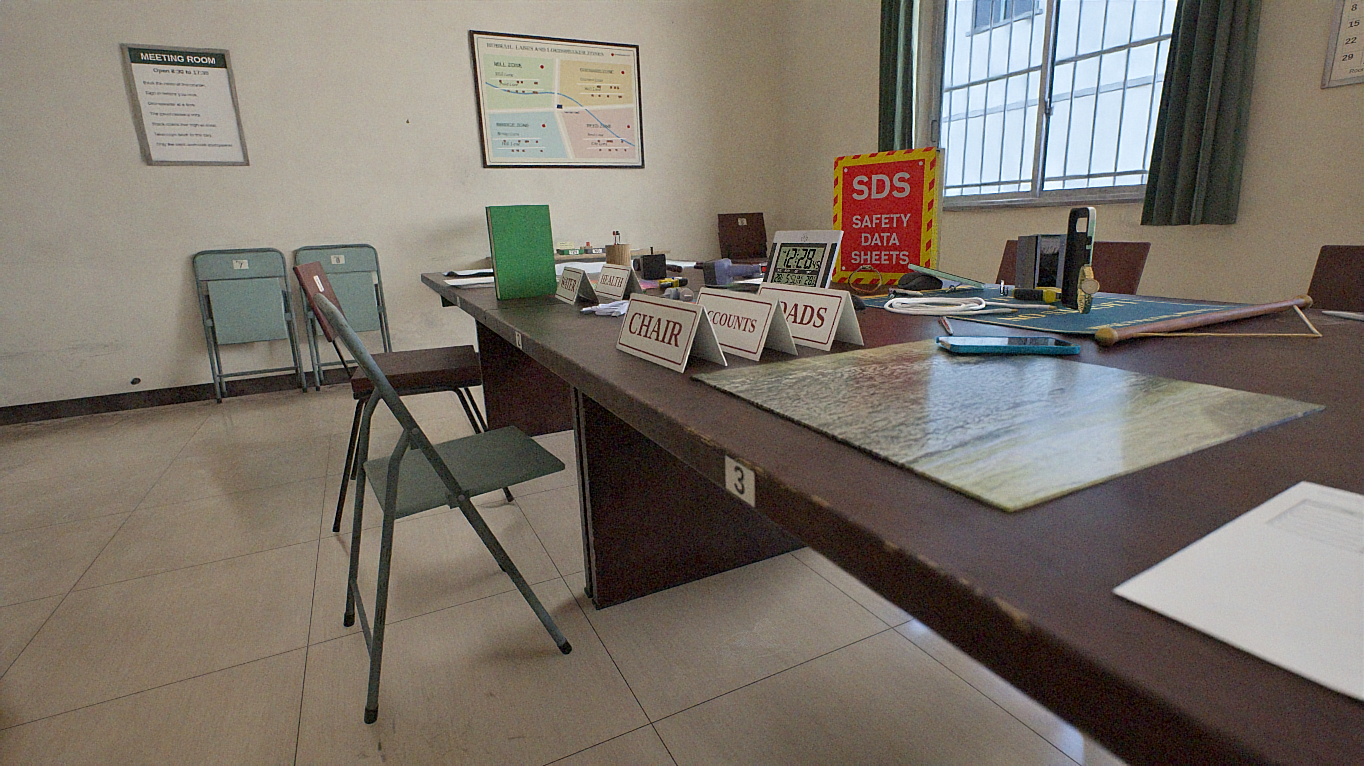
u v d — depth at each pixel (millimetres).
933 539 340
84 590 1768
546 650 1446
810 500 398
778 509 431
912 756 1127
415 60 3961
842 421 531
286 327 3931
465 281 1985
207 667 1431
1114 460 428
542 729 1218
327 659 1443
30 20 3194
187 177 3582
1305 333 826
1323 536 325
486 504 2225
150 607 1674
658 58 4629
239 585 1764
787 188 5217
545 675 1365
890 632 1463
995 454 447
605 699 1289
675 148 4818
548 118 4365
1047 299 1151
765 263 1569
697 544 1685
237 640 1523
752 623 1515
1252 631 256
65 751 1208
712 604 1596
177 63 3464
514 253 1558
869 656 1386
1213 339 811
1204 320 868
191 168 3583
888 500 388
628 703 1276
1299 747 203
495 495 2298
